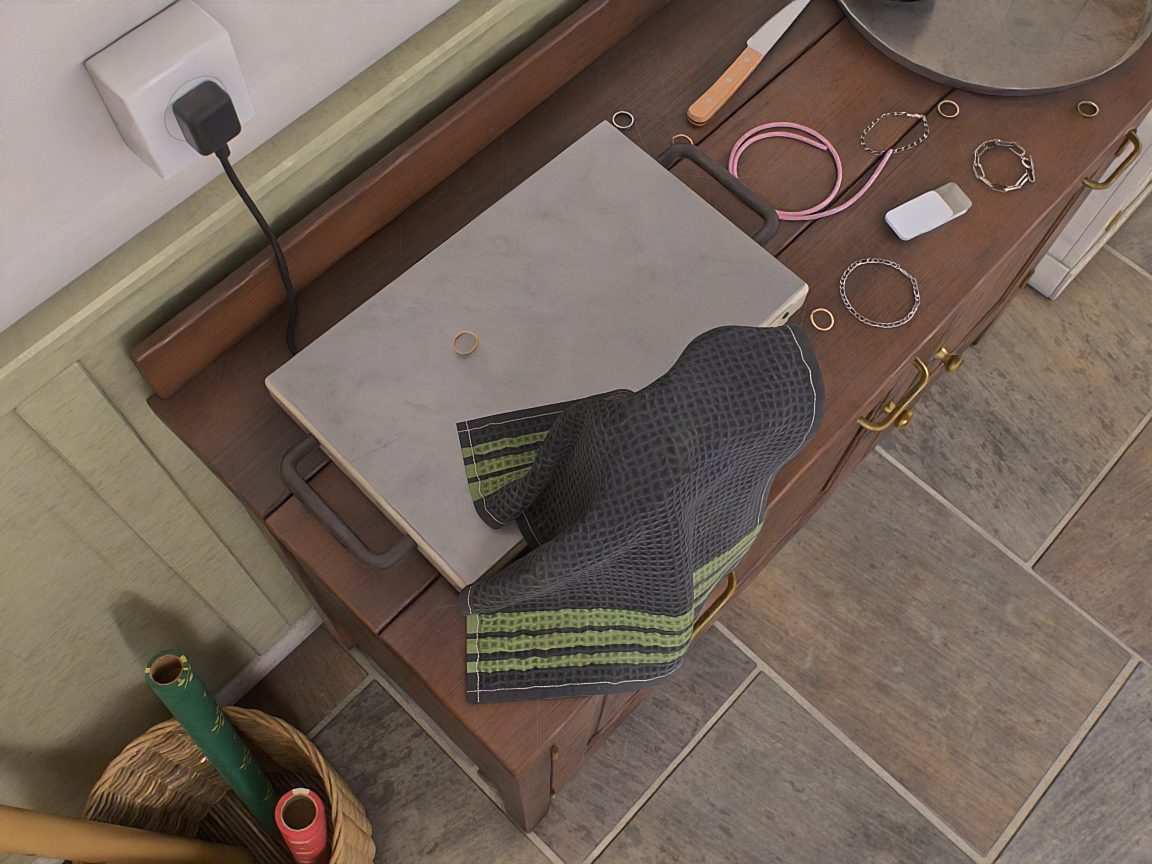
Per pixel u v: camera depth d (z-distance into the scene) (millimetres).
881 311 995
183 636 1363
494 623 860
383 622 862
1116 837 1594
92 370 899
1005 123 1091
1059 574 1760
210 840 1550
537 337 920
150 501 1087
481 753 1267
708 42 1124
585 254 956
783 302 942
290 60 853
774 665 1684
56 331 815
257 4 790
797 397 769
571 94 1090
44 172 745
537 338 919
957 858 1575
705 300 940
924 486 1821
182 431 925
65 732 1293
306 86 886
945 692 1675
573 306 934
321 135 898
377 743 1618
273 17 810
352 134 946
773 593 1732
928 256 1022
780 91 1100
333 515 856
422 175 1006
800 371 773
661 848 1569
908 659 1695
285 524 893
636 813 1589
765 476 840
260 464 914
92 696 1284
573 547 765
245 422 930
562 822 1580
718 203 1040
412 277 941
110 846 1186
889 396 1309
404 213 1024
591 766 1613
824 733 1643
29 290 806
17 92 688
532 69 1028
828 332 984
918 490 1814
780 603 1726
